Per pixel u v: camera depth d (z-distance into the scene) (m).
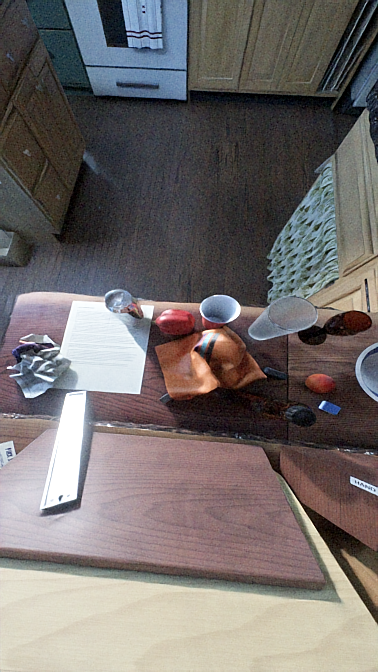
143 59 1.702
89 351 0.485
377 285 0.625
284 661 0.158
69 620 0.173
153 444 0.377
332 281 0.881
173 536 0.229
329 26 1.500
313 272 1.013
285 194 1.745
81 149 1.624
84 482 0.290
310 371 0.475
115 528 0.233
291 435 0.444
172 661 0.155
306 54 1.635
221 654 0.160
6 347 0.487
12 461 0.319
